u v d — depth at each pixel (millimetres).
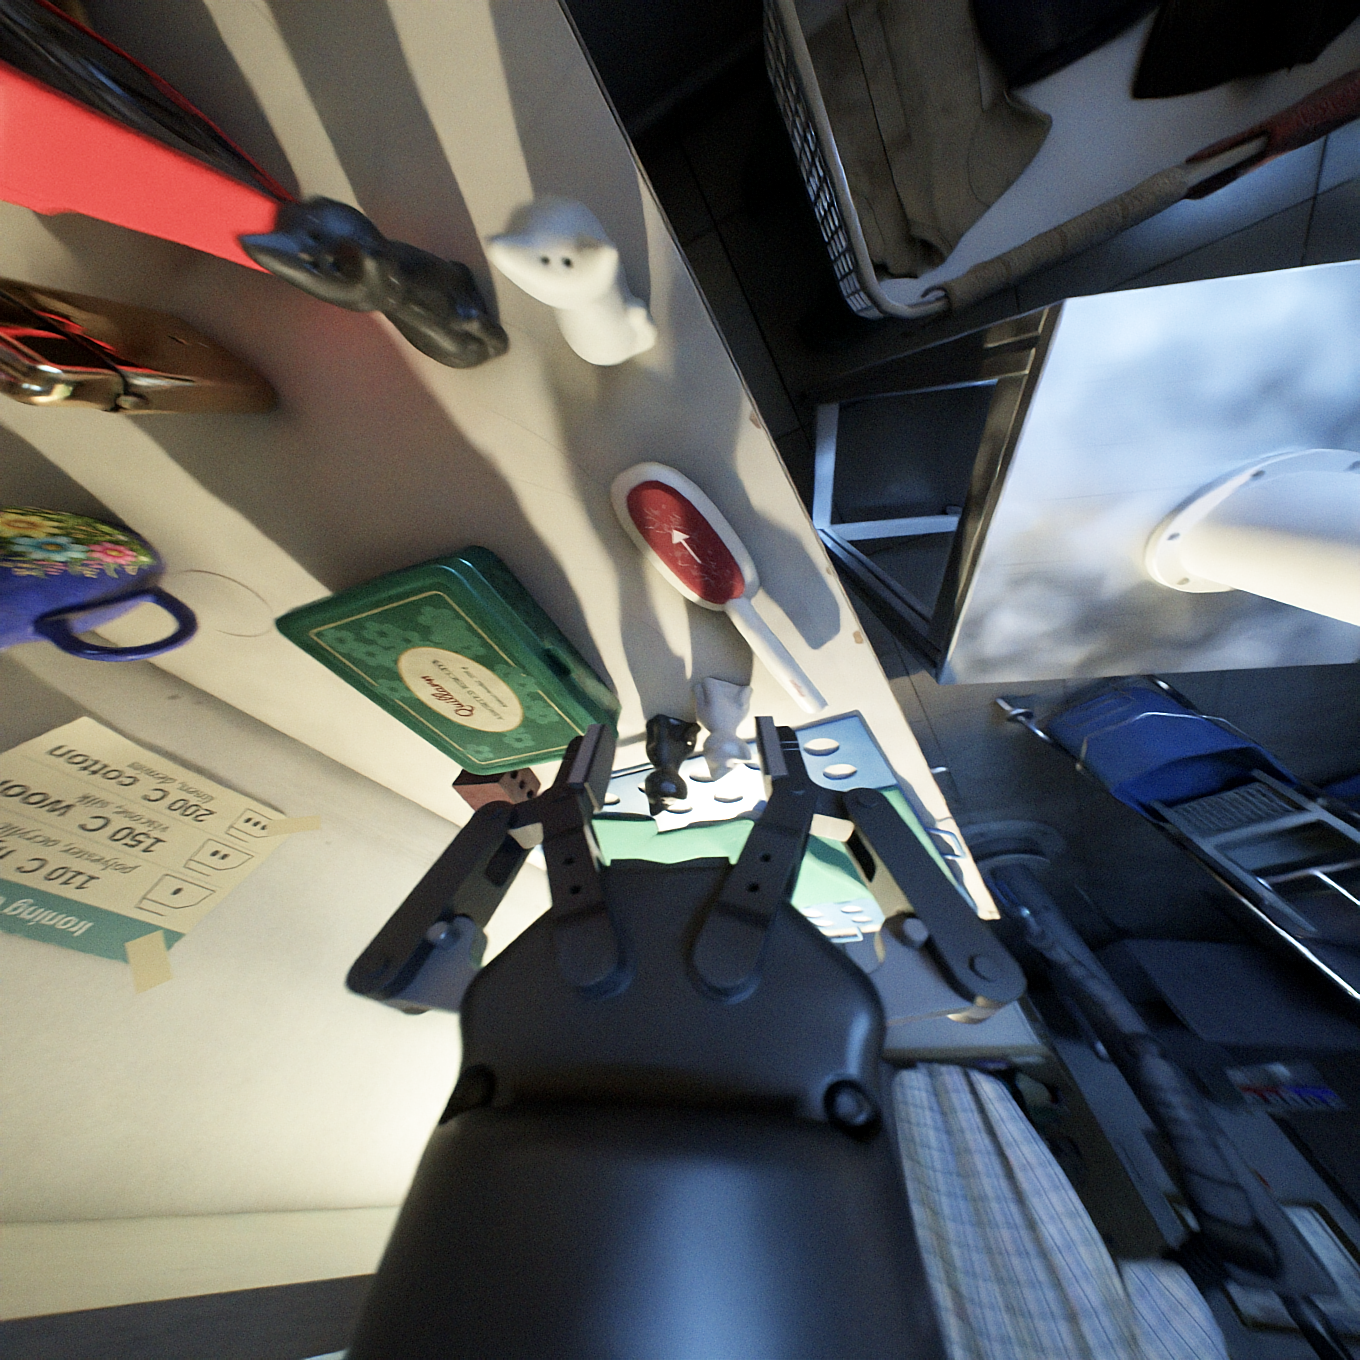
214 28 168
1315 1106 2295
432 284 180
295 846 433
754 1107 71
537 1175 54
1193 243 726
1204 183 430
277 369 242
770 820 123
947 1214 815
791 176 548
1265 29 421
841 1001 85
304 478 281
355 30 167
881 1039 81
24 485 290
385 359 237
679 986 90
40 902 297
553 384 243
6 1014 271
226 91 178
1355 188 681
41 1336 121
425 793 528
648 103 580
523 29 166
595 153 186
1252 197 690
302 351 236
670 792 339
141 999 315
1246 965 2010
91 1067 287
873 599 626
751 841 113
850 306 568
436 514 294
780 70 419
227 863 384
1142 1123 2745
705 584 299
